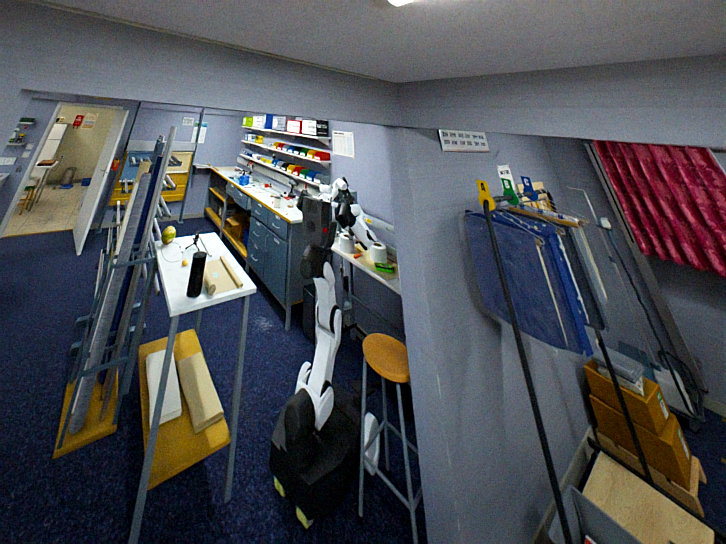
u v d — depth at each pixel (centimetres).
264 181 458.9
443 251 163.6
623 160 265.5
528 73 135.9
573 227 182.4
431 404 129.0
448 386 131.4
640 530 128.5
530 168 278.7
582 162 298.9
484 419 135.8
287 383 199.0
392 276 200.4
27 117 427.4
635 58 104.8
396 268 212.4
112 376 172.0
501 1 70.0
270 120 490.3
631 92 106.4
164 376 139.0
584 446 168.0
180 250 212.9
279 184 429.2
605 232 271.8
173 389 163.9
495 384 148.1
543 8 71.9
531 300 135.3
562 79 124.5
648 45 90.9
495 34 92.4
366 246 195.9
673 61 100.2
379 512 135.9
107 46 103.4
